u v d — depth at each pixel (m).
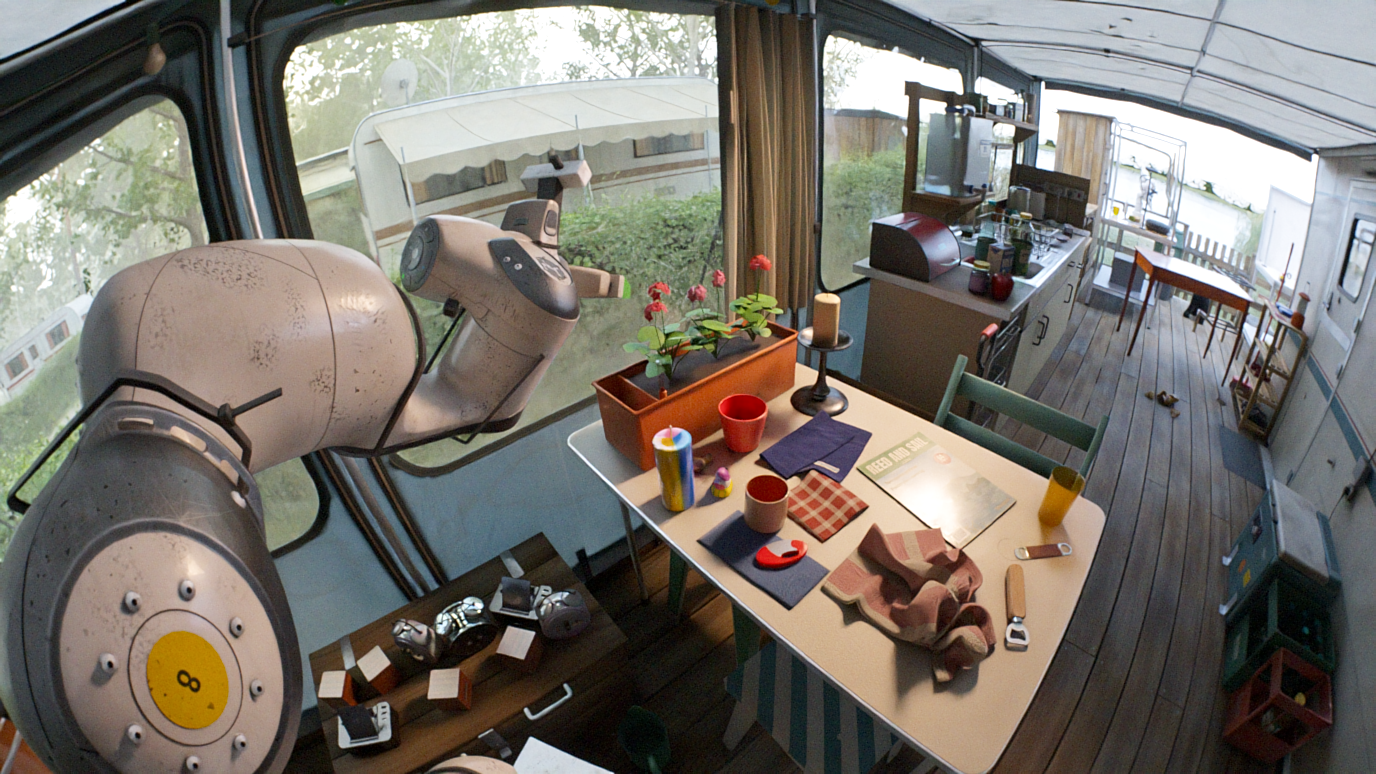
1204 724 0.720
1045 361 2.493
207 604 0.069
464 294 0.382
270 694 0.079
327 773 0.919
